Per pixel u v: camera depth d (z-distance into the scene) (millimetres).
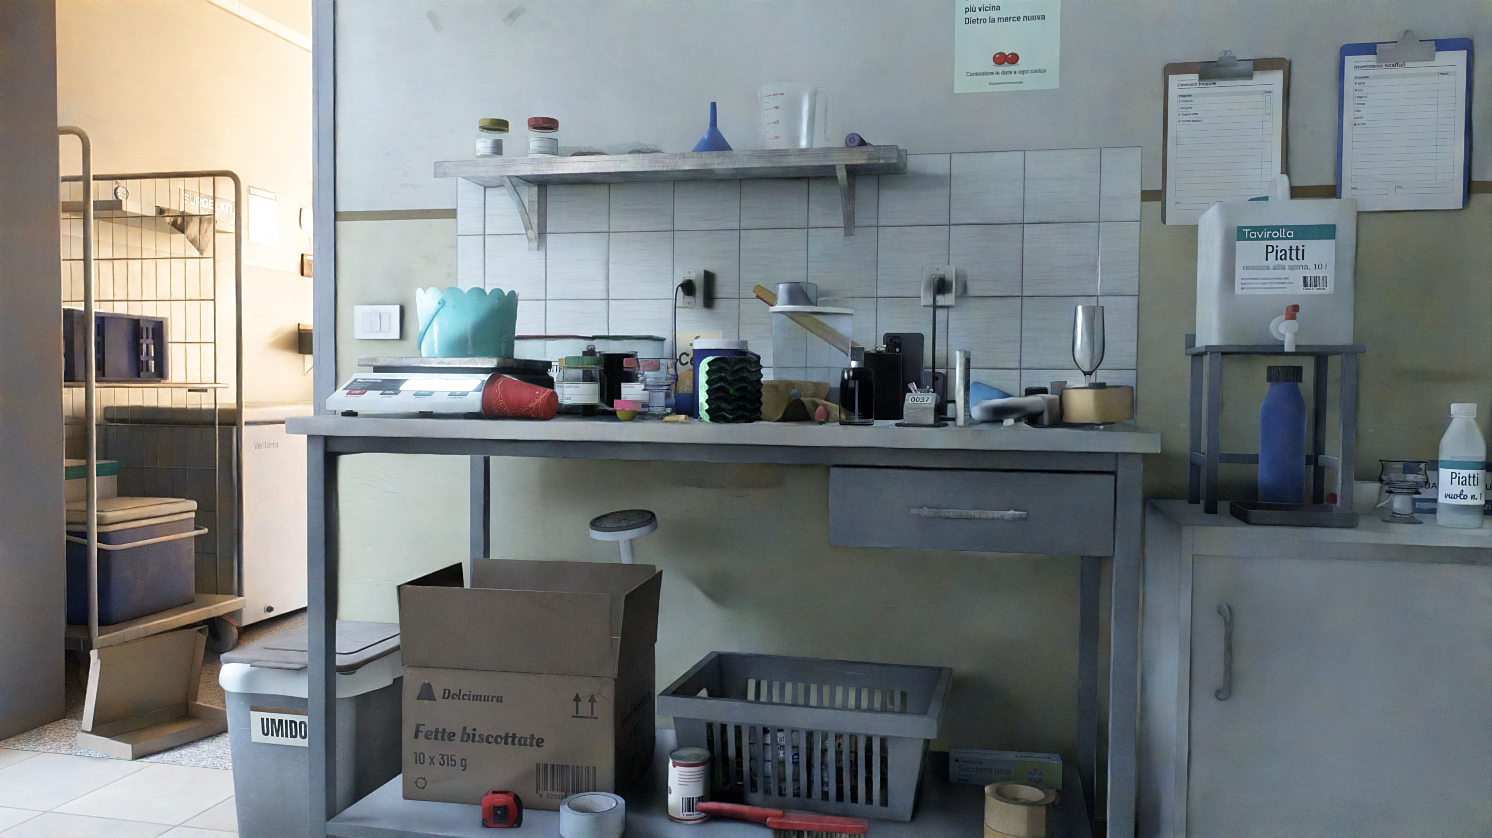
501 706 2009
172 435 4040
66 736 3024
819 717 1956
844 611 2431
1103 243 2289
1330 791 1811
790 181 2425
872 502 1718
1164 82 2240
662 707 2028
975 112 2335
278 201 5469
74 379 3437
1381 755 1793
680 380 2369
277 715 2243
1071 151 2296
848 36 2386
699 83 2460
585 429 1784
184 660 3171
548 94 2537
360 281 2656
